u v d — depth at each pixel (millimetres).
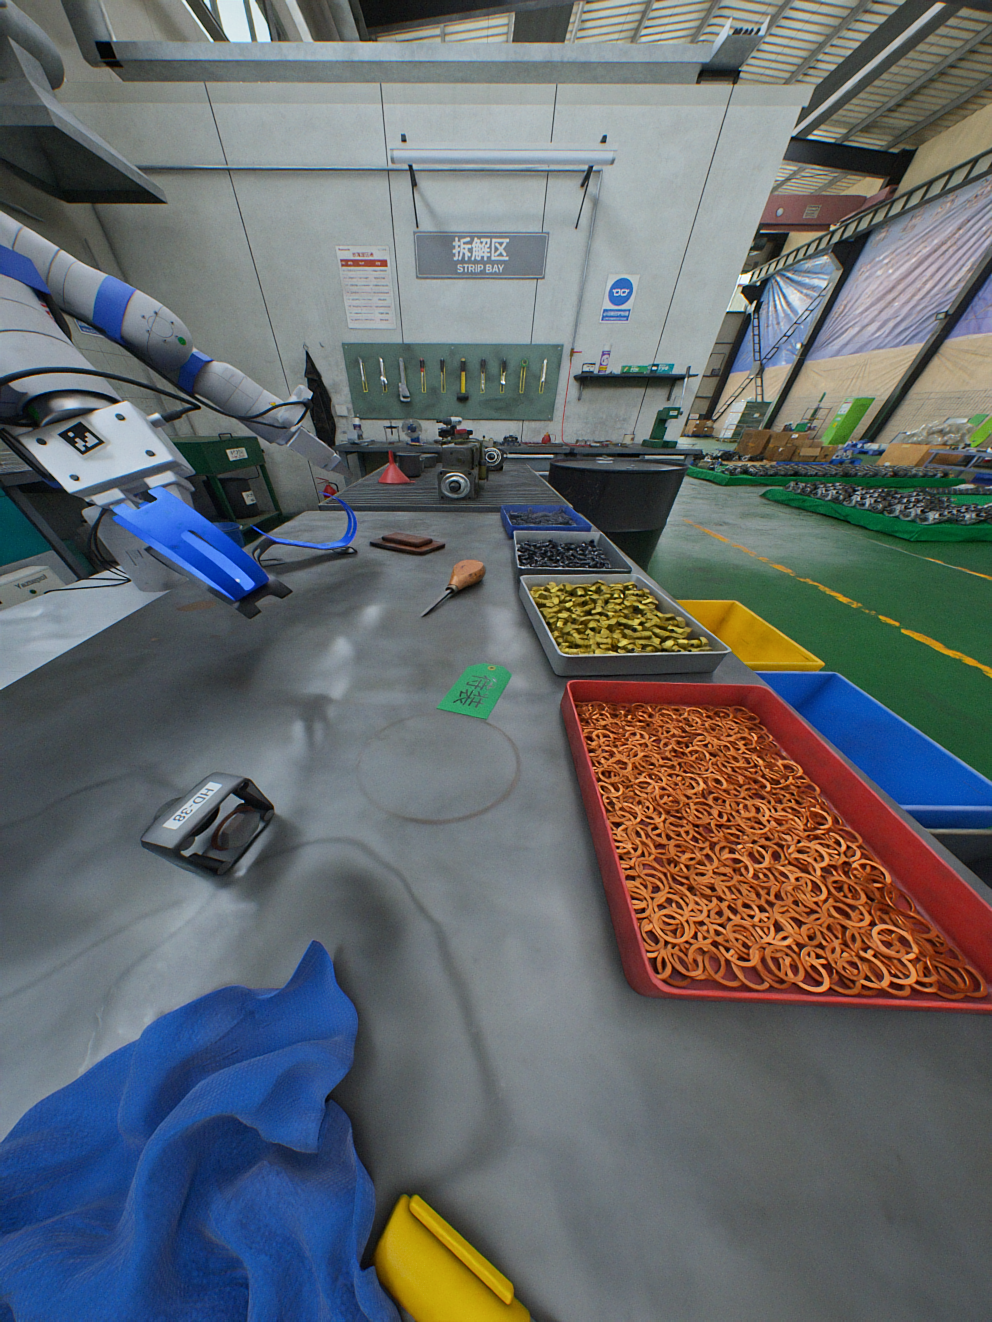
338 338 3059
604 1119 142
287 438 625
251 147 2394
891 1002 147
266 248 2706
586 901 205
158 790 264
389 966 181
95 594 806
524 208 2564
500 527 884
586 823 245
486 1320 103
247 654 413
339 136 2362
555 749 299
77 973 178
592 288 2839
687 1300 113
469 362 3150
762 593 2414
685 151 2391
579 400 3348
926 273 11342
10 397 291
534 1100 146
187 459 2717
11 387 283
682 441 16559
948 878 191
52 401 303
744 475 6224
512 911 201
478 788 267
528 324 2988
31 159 2134
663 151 2392
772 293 17192
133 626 466
